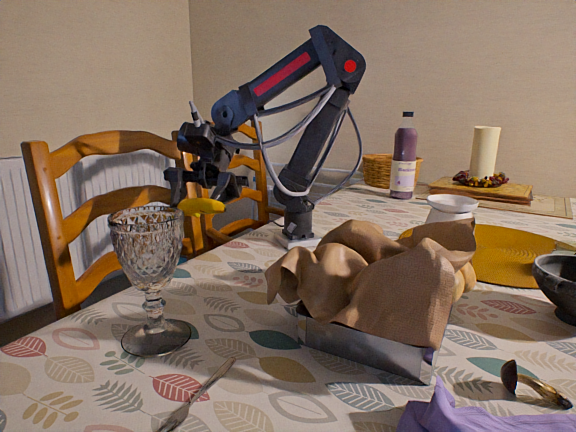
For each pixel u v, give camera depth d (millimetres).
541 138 1384
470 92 1469
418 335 406
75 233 779
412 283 420
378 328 426
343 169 1810
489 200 1255
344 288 484
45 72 1545
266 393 422
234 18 1943
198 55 2112
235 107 785
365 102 1688
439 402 360
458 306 608
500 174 1326
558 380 447
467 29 1431
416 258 420
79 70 1653
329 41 726
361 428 378
